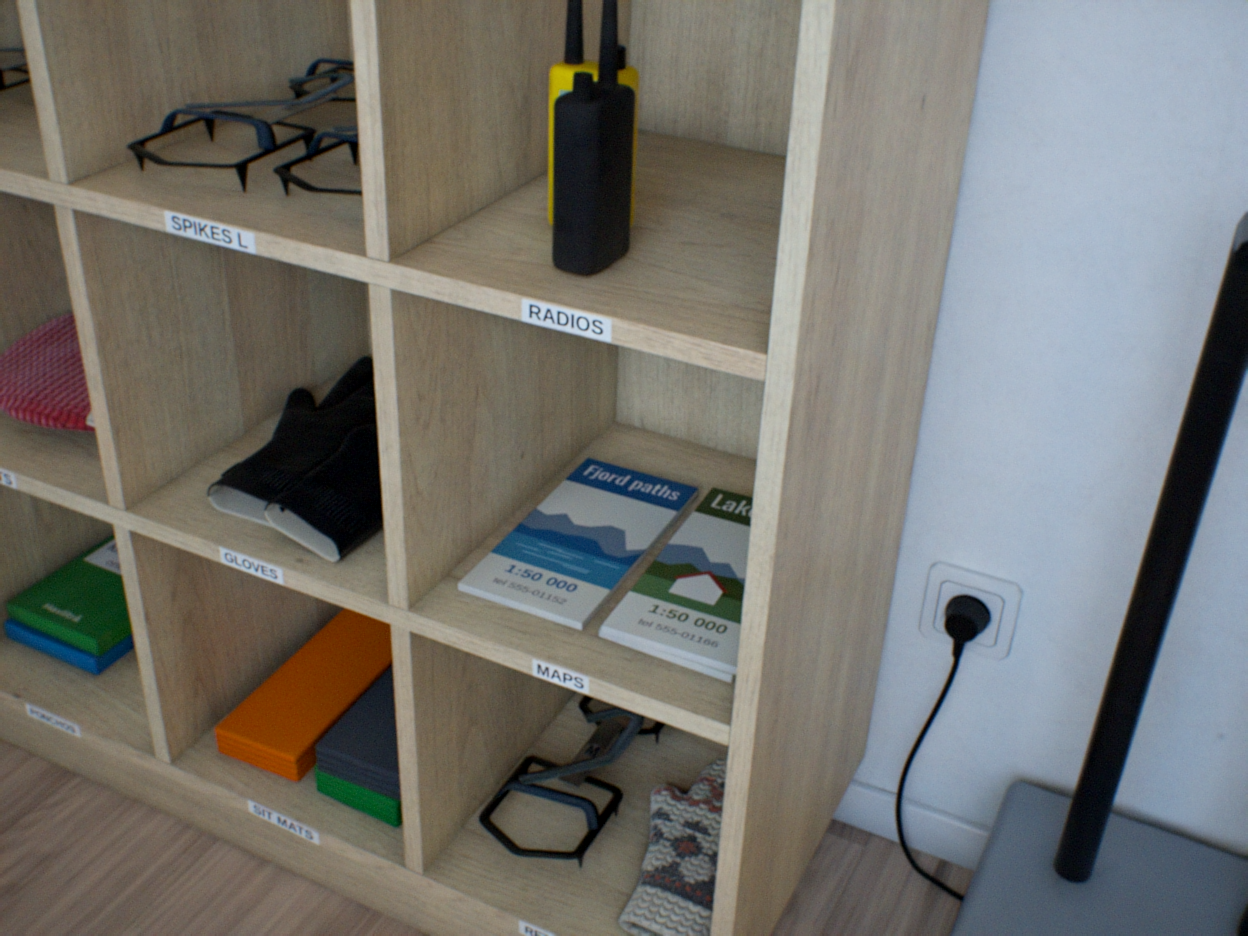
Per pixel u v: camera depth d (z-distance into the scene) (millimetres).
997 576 1257
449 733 1206
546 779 1281
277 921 1334
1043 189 1082
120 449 1168
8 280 1381
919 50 884
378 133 889
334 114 1209
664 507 1208
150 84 1091
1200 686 1213
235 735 1335
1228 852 1276
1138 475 1151
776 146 1147
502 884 1227
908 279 1024
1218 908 1180
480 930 1281
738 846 1030
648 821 1296
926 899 1379
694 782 1342
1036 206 1090
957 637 1263
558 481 1254
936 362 1189
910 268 1020
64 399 1261
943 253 1108
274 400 1338
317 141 1038
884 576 1245
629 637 1045
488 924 1271
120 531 1210
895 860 1422
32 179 1057
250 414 1311
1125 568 1195
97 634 1441
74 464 1256
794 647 1010
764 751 1012
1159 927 1160
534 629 1068
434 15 905
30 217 1384
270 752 1321
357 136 1026
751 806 1021
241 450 1285
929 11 881
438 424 1049
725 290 909
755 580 910
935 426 1217
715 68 1141
